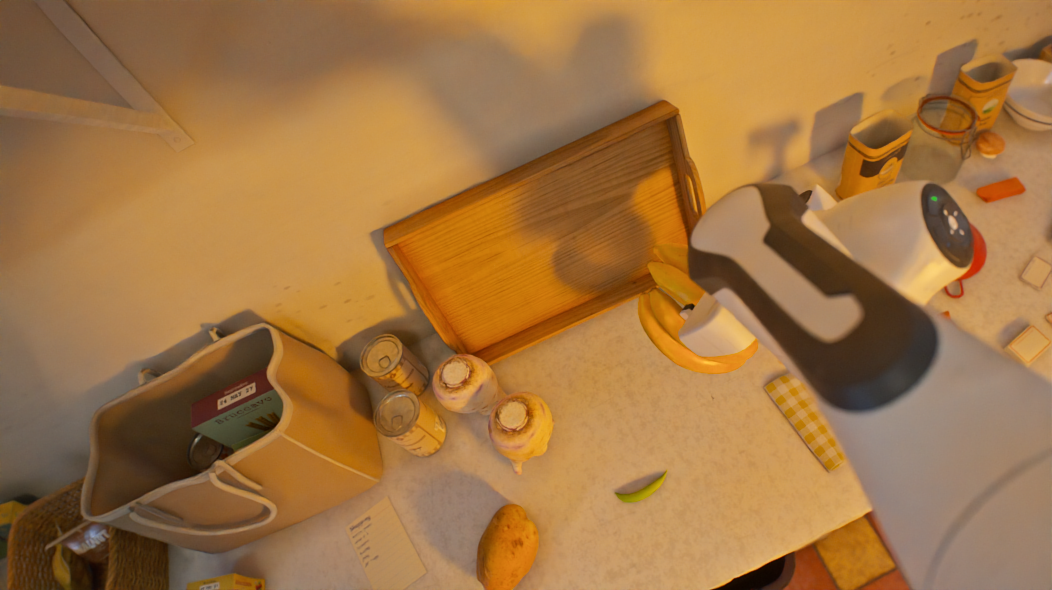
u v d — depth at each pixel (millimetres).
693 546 717
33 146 532
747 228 367
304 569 839
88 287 689
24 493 975
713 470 764
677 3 674
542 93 711
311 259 791
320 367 842
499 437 729
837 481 710
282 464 728
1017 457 172
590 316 933
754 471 748
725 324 544
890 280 377
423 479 872
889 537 218
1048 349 711
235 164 640
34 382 775
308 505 828
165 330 795
